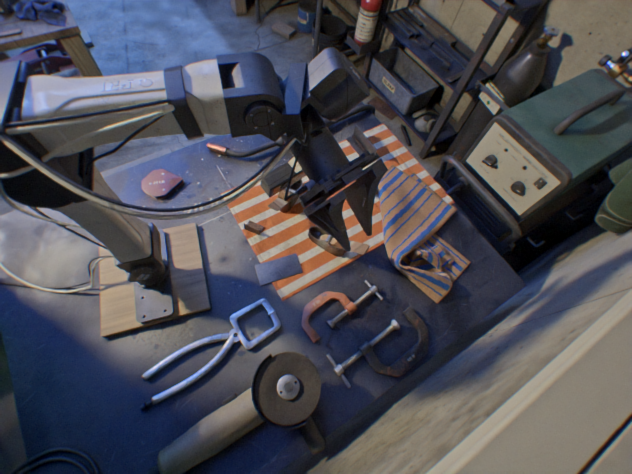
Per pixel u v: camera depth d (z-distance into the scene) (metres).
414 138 2.140
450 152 1.953
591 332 0.236
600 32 1.285
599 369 0.215
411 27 1.804
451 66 1.717
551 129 0.917
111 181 0.823
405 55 2.093
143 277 0.617
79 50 1.711
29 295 0.681
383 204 0.837
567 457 0.191
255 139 0.925
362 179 0.426
